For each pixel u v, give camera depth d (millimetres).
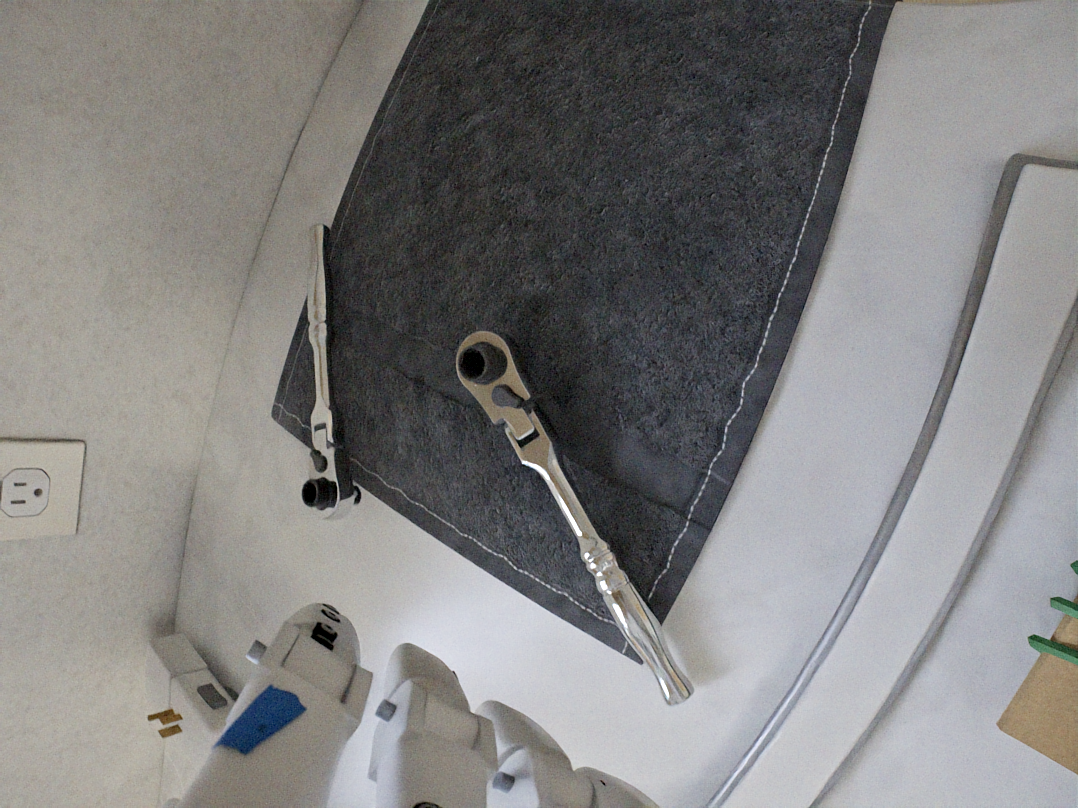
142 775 420
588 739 221
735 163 200
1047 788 138
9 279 233
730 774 185
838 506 180
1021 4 151
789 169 190
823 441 185
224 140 307
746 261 197
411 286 277
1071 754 128
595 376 225
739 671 193
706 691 198
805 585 184
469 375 220
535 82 248
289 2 293
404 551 275
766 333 193
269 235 351
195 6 250
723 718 194
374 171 297
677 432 208
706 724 197
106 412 309
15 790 330
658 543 209
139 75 245
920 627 151
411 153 284
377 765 65
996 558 150
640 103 221
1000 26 153
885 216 175
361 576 290
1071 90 143
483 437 250
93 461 311
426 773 59
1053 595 140
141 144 264
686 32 210
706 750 195
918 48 166
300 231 333
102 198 258
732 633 196
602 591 203
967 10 158
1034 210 138
